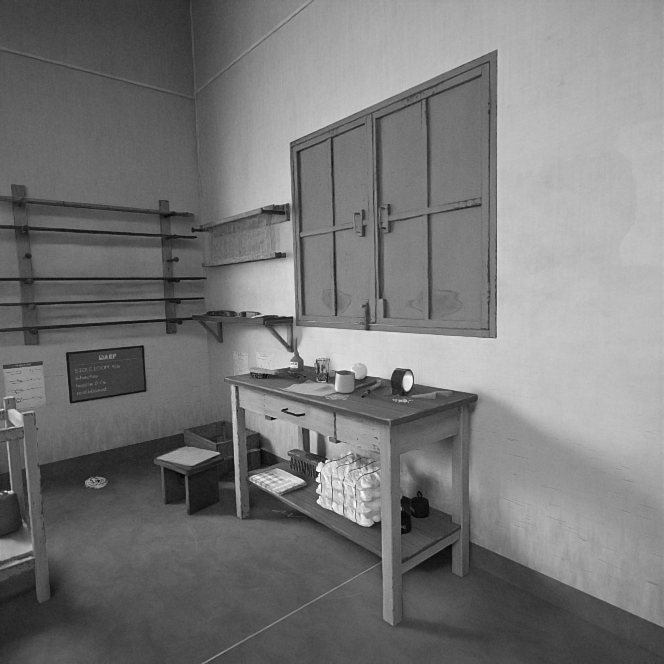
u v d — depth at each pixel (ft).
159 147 11.144
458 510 6.102
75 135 9.990
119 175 10.597
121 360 10.781
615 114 4.685
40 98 9.549
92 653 5.014
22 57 9.320
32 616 5.628
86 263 10.248
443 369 6.528
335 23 7.633
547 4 5.098
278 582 6.154
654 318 4.566
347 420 5.678
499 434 5.945
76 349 10.203
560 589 5.495
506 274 5.705
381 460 5.215
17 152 9.343
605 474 5.019
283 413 6.715
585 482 5.184
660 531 4.668
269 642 5.100
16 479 6.697
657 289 4.529
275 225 9.391
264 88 9.312
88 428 10.436
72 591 6.088
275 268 9.509
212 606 5.717
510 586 5.937
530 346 5.544
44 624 5.483
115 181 10.549
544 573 5.631
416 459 7.034
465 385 6.274
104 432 10.657
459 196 6.187
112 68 10.395
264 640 5.132
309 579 6.200
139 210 10.537
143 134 10.892
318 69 8.038
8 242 9.319
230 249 10.119
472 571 6.274
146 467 10.445
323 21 7.848
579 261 5.052
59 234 9.887
